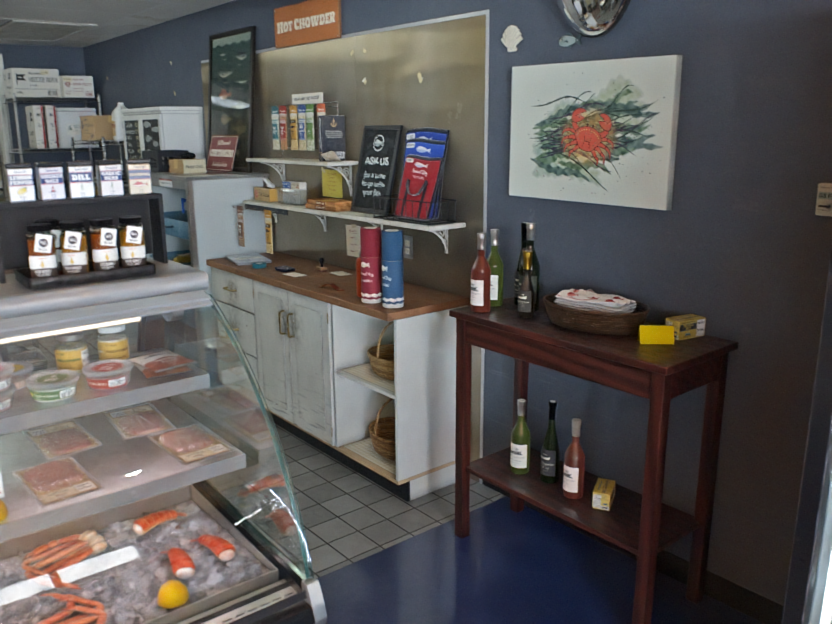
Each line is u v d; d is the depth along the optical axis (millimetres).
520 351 2681
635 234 2706
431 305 3294
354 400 3743
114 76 6602
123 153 6718
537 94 2907
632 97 2584
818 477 1595
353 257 4124
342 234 4172
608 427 2940
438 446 3481
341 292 3560
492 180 3218
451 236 3475
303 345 3785
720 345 2407
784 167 2256
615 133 2661
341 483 3600
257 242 4742
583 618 2587
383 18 3609
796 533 1652
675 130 2502
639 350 2360
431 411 3411
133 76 6248
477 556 2976
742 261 2408
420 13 3402
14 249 1862
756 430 2460
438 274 3589
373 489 3538
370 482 3609
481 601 2689
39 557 1820
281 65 4394
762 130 2290
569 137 2821
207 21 5046
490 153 3202
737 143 2358
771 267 2337
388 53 3619
